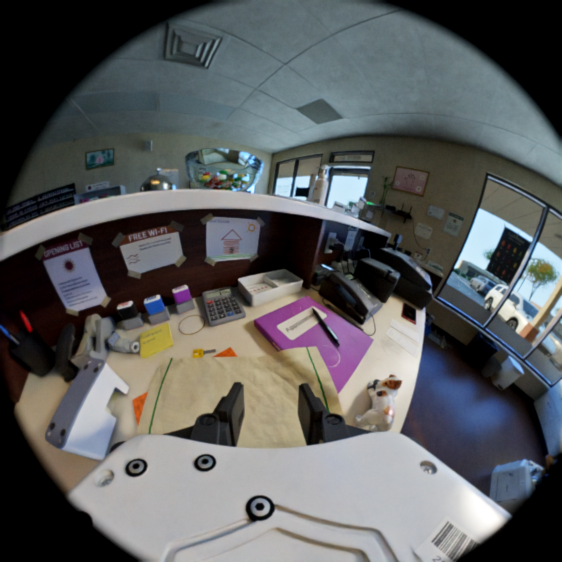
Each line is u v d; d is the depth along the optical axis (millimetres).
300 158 2597
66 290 97
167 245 265
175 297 291
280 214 451
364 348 310
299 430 167
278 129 1777
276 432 160
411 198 1497
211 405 170
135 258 218
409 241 1740
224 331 310
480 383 874
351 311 430
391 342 367
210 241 343
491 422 451
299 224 474
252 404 190
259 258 491
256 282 496
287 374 245
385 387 207
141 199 103
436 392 877
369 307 405
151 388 152
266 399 201
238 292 451
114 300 207
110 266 177
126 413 103
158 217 220
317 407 69
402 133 1090
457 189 984
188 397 167
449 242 1313
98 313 178
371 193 1877
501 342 903
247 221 387
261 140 2253
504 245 754
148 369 179
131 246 201
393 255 639
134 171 1303
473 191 835
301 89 768
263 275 501
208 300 363
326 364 262
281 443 147
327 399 208
